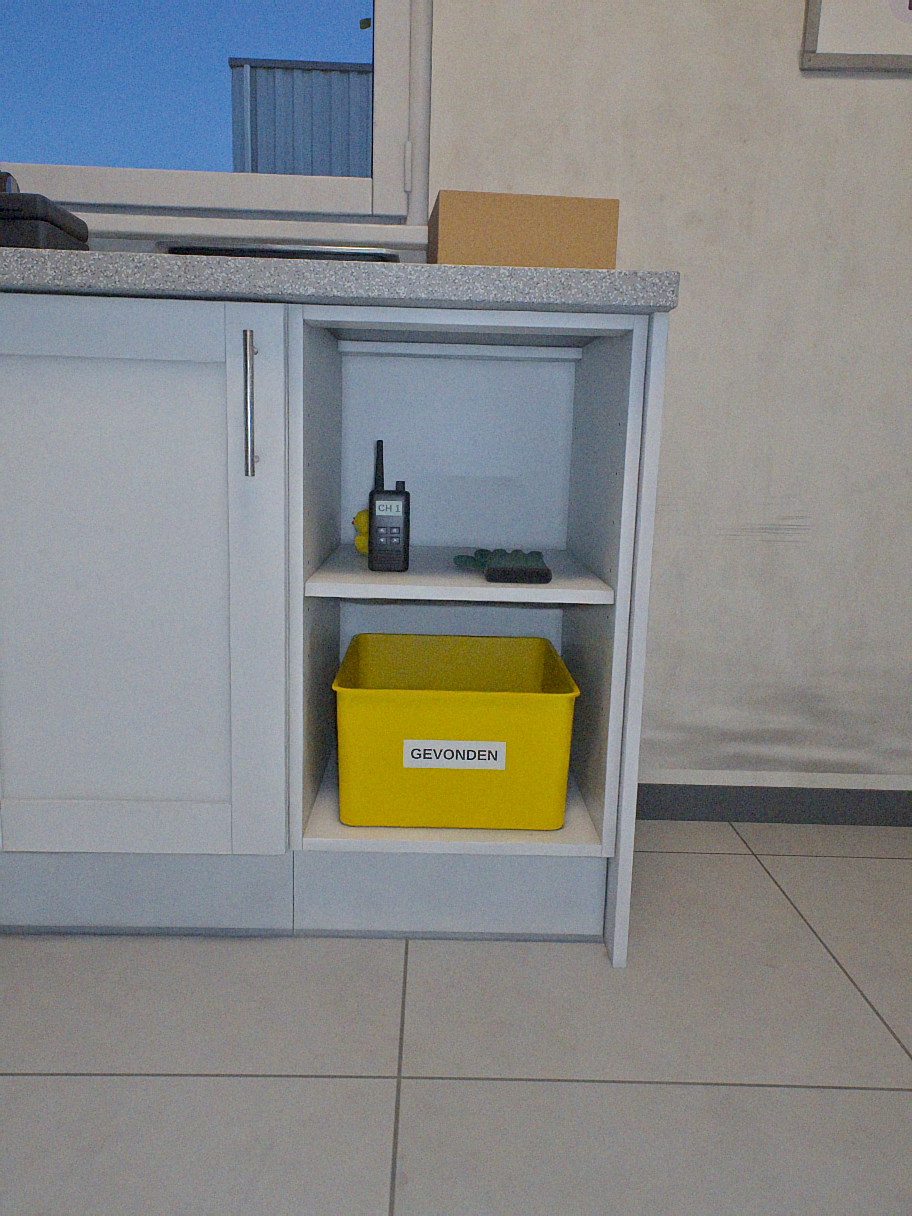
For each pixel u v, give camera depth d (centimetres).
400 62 161.8
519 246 123.8
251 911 132.7
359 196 165.4
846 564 171.5
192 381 114.4
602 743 128.3
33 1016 114.3
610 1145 95.9
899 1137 98.6
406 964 127.2
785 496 169.2
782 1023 117.0
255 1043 110.1
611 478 126.7
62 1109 99.0
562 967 127.6
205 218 155.2
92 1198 87.8
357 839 126.3
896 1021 118.4
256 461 114.1
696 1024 116.2
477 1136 96.5
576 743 150.7
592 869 132.3
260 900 132.4
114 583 118.6
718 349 164.6
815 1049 112.3
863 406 166.7
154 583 118.7
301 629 121.2
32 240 134.8
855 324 164.2
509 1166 92.7
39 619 119.3
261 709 120.9
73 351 112.9
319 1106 100.1
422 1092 102.6
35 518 117.1
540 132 158.1
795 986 125.1
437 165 158.8
